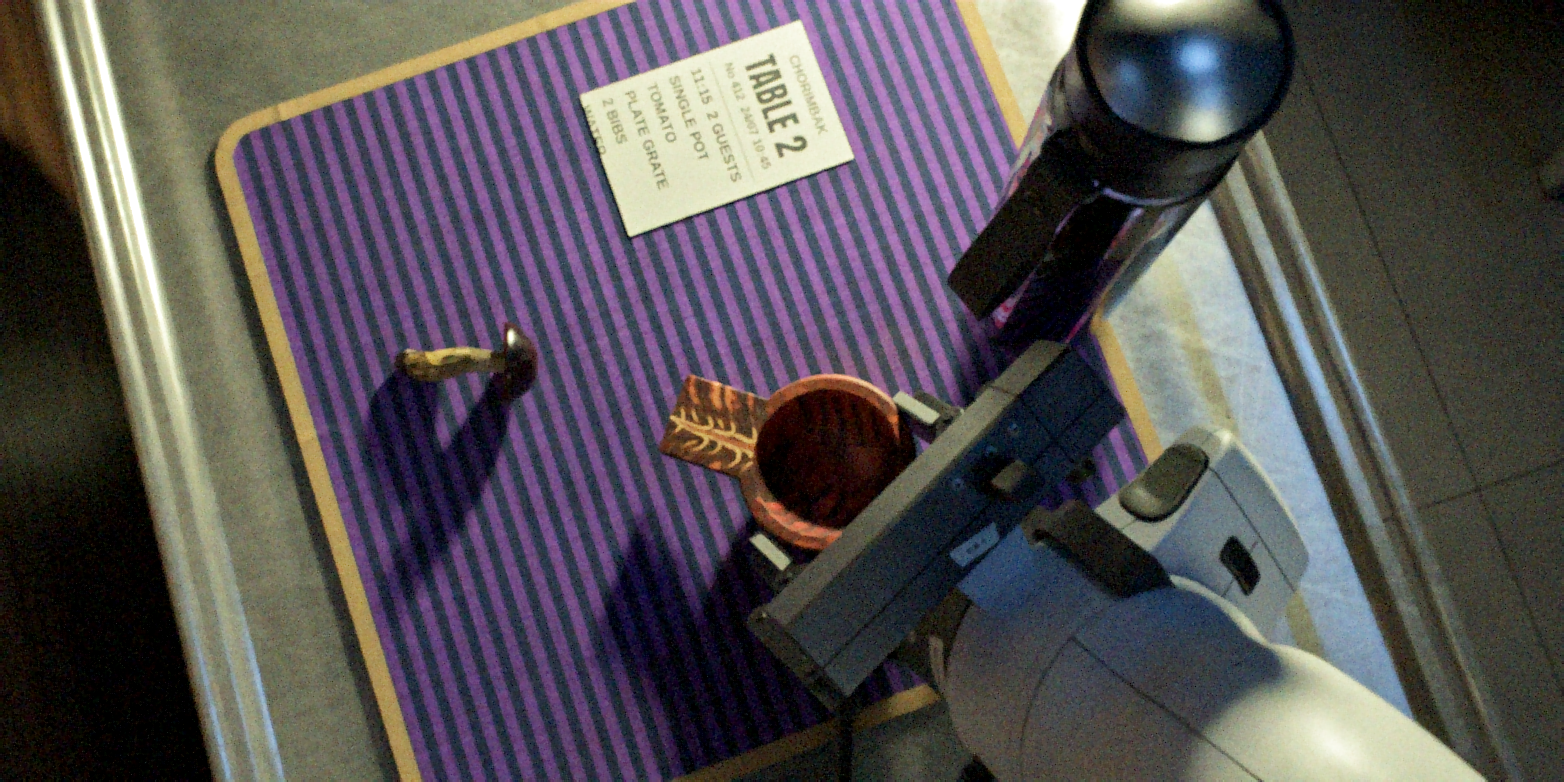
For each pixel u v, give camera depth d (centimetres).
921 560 47.5
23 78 109.0
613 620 68.6
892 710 67.8
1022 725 46.5
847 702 57.8
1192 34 46.3
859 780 67.5
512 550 69.2
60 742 83.2
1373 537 68.3
